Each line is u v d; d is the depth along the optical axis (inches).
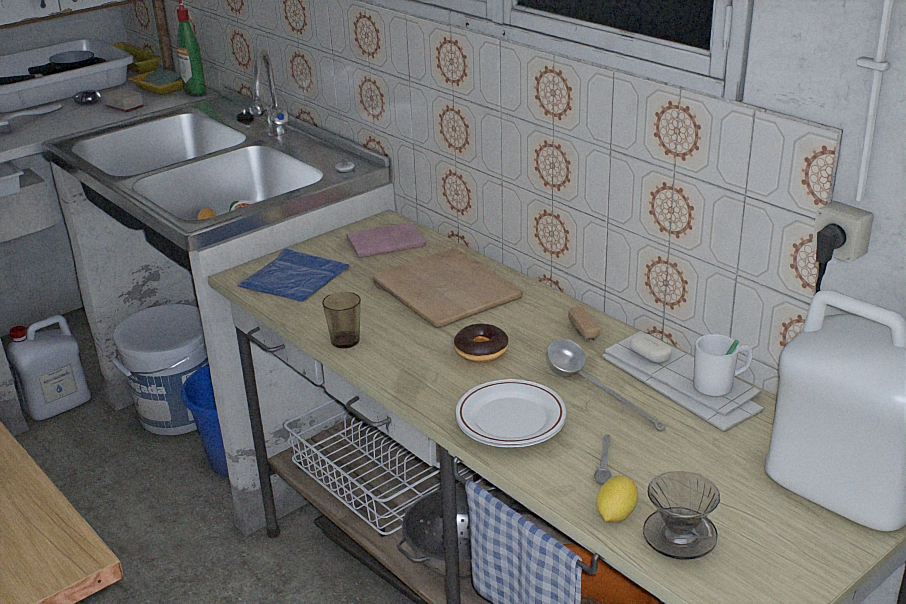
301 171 104.91
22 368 121.50
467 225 96.18
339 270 91.84
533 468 67.66
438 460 75.71
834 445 61.10
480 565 73.95
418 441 75.32
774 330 73.19
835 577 58.46
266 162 109.17
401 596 98.73
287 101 113.08
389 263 93.27
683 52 71.21
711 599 57.35
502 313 84.97
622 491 62.25
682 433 70.34
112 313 121.83
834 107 64.15
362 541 92.92
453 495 76.28
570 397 74.41
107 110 119.97
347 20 99.40
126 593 100.27
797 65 65.10
